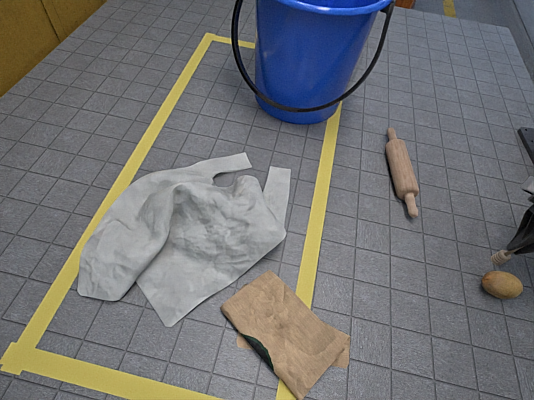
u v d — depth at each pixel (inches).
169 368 17.66
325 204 24.76
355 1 27.21
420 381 18.35
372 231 23.75
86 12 49.46
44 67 31.11
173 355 18.04
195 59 33.91
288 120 29.37
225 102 30.47
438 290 21.57
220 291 20.29
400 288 21.42
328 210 24.48
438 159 28.58
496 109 33.46
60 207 22.69
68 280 19.87
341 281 21.35
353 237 23.33
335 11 20.40
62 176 24.18
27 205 22.56
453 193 26.49
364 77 24.65
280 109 28.66
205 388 17.27
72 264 20.46
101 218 22.46
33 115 27.44
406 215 24.83
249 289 19.49
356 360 18.69
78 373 17.16
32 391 16.56
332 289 20.98
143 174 24.92
